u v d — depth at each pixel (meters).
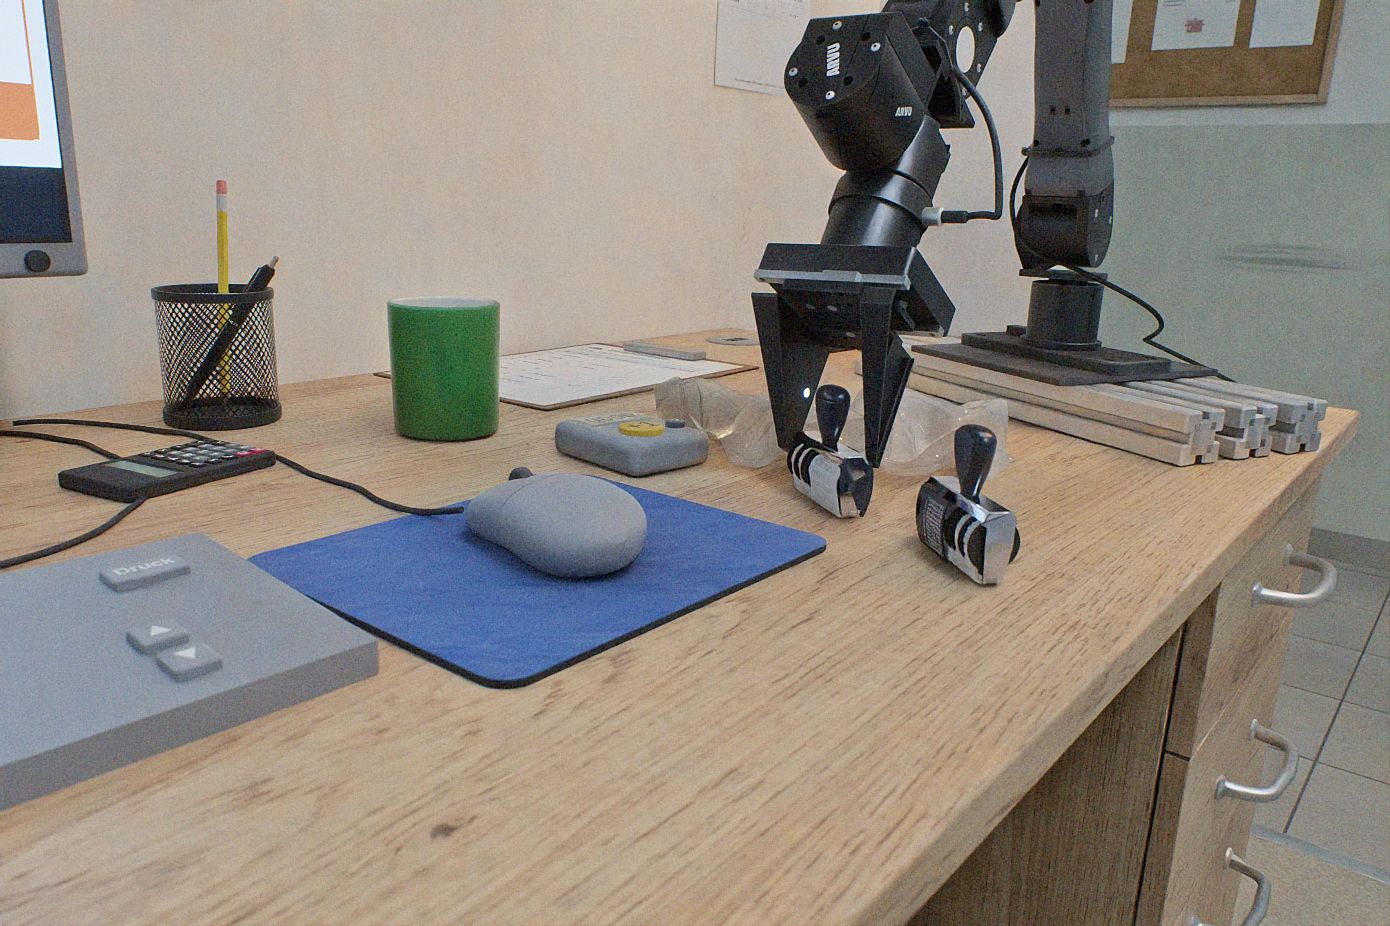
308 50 0.894
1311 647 2.289
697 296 1.375
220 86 0.842
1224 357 2.964
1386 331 2.712
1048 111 0.840
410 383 0.729
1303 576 2.737
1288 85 2.737
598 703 0.373
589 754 0.339
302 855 0.283
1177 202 2.968
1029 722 0.370
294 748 0.336
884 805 0.316
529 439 0.758
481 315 0.727
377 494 0.612
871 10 1.571
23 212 0.595
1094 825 0.789
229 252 0.874
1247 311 2.907
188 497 0.593
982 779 0.333
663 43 1.234
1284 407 0.794
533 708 0.367
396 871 0.278
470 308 0.720
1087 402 0.816
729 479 0.671
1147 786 0.758
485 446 0.733
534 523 0.474
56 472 0.632
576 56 1.132
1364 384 2.764
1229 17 2.792
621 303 1.263
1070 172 0.847
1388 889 1.473
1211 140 2.886
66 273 0.621
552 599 0.455
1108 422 0.808
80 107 0.766
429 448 0.722
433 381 0.725
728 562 0.508
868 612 0.464
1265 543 0.815
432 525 0.547
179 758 0.328
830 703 0.379
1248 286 2.894
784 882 0.279
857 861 0.289
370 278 0.984
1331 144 2.714
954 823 0.315
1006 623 0.457
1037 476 0.707
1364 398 2.770
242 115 0.860
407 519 0.555
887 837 0.301
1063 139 0.843
